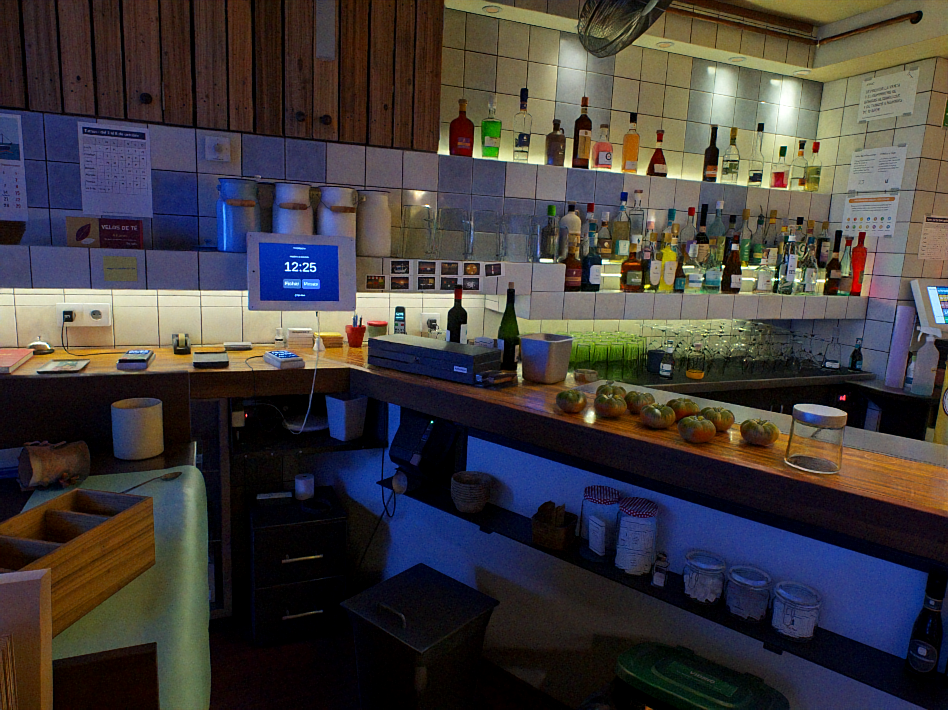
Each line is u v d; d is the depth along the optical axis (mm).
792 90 3412
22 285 1865
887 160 3167
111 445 1417
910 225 3077
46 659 498
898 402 3158
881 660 1350
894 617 1364
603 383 2184
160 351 2373
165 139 2199
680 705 1370
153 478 1223
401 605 1822
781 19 3092
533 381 2163
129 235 2023
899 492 1297
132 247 2032
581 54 2903
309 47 2312
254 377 2125
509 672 2087
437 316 2825
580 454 1684
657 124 3125
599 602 1836
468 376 2063
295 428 2380
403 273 2301
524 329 3044
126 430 1332
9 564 805
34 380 1338
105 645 753
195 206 2272
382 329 2675
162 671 706
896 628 1364
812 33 3206
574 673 1919
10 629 483
